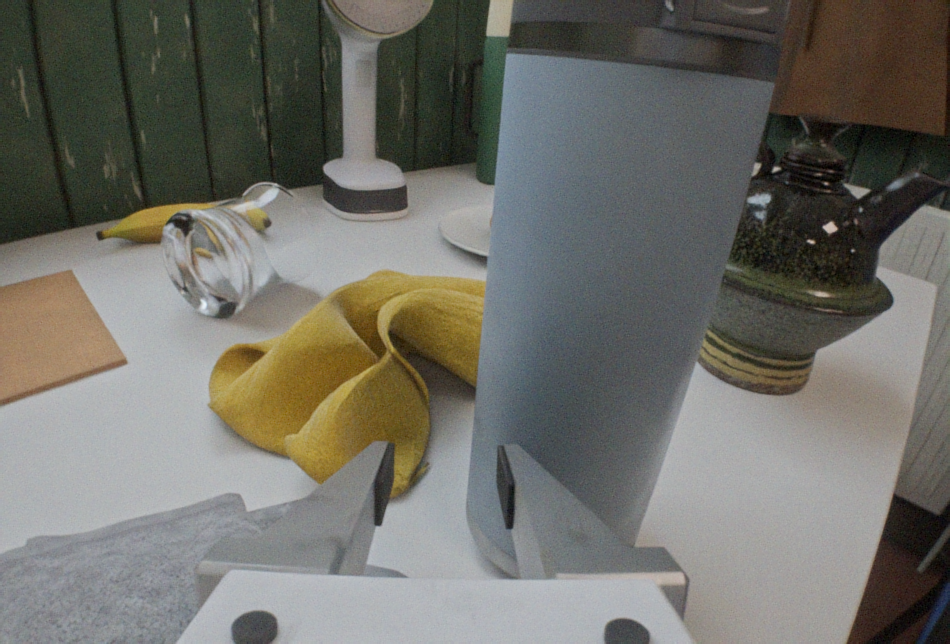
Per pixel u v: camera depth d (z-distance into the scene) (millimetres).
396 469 268
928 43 768
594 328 153
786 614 208
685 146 127
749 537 246
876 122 867
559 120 134
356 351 305
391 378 284
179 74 636
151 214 541
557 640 66
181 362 355
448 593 76
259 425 280
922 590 1010
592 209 139
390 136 909
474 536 228
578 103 130
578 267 147
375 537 238
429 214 700
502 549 211
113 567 163
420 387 305
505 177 158
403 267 529
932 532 1059
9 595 151
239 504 225
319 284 481
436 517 250
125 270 488
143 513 239
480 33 959
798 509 263
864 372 393
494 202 172
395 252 565
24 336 363
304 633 66
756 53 121
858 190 950
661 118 124
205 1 621
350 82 636
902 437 319
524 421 179
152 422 297
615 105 126
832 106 923
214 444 285
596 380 161
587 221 140
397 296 338
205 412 309
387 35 542
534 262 155
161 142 654
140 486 253
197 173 704
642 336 153
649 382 163
